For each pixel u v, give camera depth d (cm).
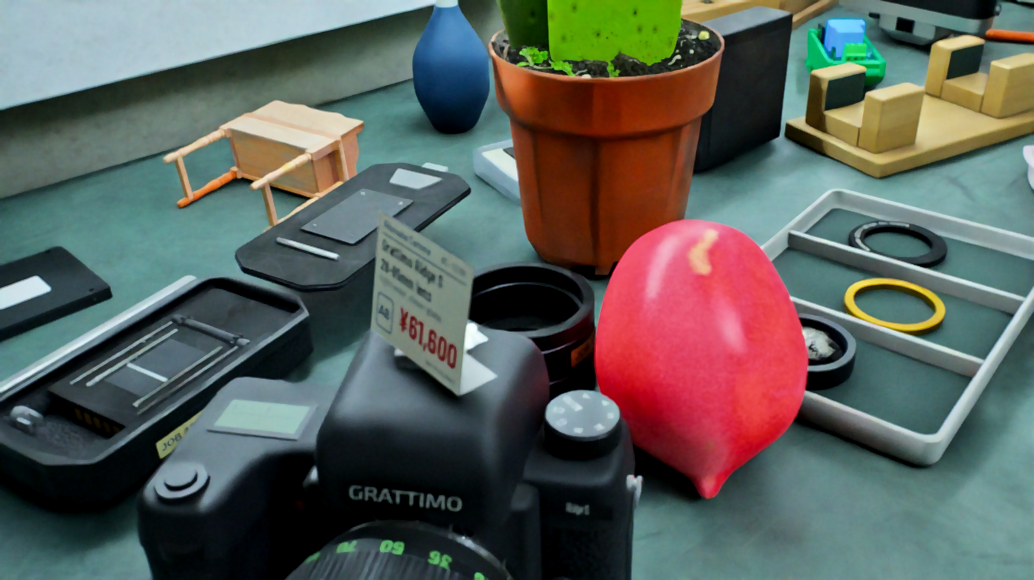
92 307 50.4
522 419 26.6
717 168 63.8
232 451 28.1
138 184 64.0
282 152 60.1
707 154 62.2
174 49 62.4
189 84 68.8
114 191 63.1
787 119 71.1
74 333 48.3
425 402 25.8
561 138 46.5
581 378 39.6
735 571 33.7
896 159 61.6
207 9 62.9
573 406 28.0
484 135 70.0
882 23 85.7
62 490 35.7
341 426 25.5
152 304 44.8
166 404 38.1
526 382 27.4
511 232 56.6
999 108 66.4
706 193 60.5
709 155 62.3
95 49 59.0
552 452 27.7
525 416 26.9
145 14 60.3
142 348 42.6
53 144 63.9
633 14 46.8
